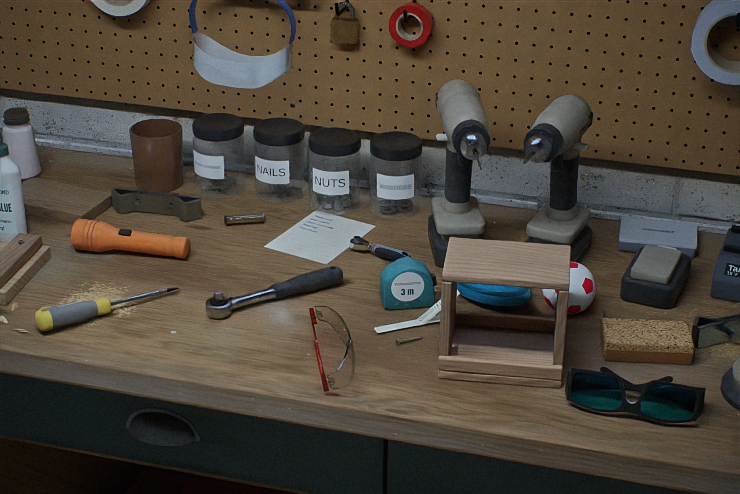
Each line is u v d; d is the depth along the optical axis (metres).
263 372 1.701
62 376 1.684
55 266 1.942
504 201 2.141
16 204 1.967
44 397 1.835
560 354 1.662
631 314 1.836
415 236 2.034
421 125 2.097
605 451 1.563
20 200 1.970
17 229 1.984
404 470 1.722
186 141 2.251
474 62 2.029
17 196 1.964
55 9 2.186
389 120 2.109
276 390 1.666
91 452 1.881
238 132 2.108
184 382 1.687
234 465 1.796
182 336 1.776
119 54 2.189
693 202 2.055
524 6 1.971
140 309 1.837
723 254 1.883
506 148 2.101
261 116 2.167
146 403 1.791
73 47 2.207
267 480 1.791
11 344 1.755
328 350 1.749
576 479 1.657
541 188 2.114
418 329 1.797
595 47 1.969
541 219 1.946
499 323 1.773
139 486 2.374
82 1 2.166
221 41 2.129
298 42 2.094
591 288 1.801
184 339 1.769
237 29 2.113
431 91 2.068
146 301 1.856
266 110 2.160
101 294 1.871
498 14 1.987
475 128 1.801
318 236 2.030
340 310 1.839
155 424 1.778
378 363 1.722
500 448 1.600
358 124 2.126
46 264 1.947
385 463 1.739
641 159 2.023
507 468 1.678
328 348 1.753
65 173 2.223
